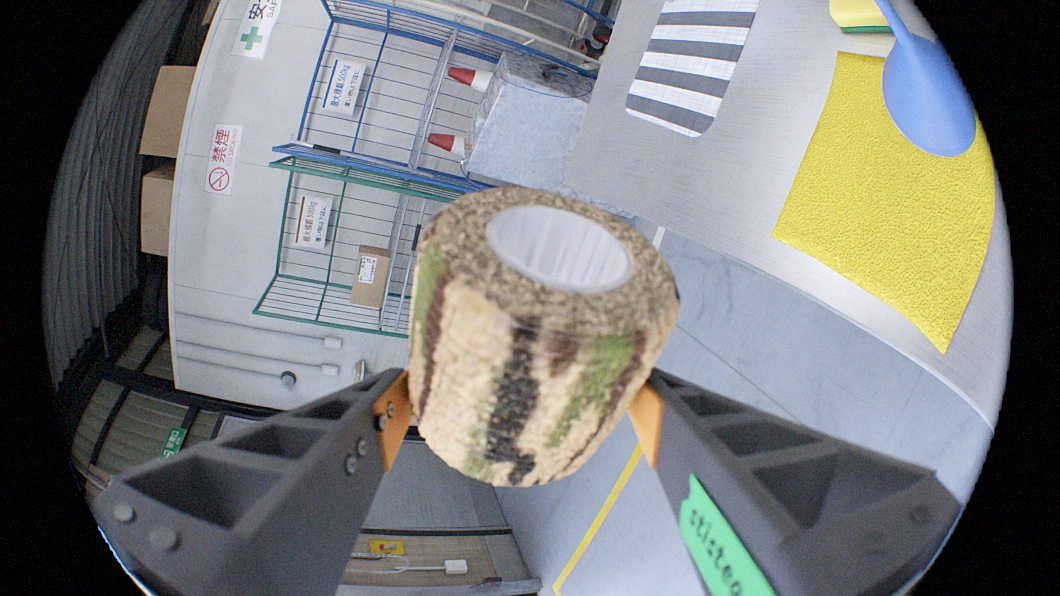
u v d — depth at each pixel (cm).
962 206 16.6
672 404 7.3
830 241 28.4
